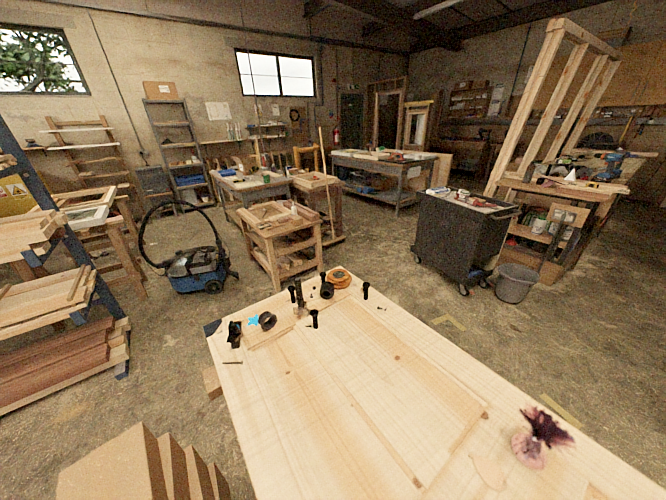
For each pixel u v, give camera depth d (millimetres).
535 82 1964
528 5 4542
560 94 2386
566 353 1616
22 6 2920
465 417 622
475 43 5408
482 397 649
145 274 2588
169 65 3907
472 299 2125
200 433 1282
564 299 2077
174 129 4253
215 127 4612
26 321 1246
